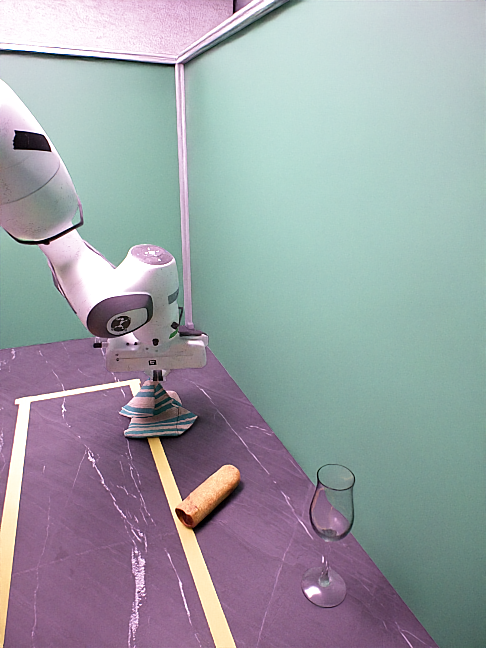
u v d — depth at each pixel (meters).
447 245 0.448
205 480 0.798
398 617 0.570
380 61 0.503
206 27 1.266
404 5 0.460
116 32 1.183
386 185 0.519
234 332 1.089
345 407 0.663
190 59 1.129
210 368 1.201
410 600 0.577
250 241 0.922
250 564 0.639
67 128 1.161
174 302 0.781
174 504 0.744
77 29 1.146
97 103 1.167
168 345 0.870
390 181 0.512
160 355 0.880
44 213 0.526
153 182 1.290
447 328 0.461
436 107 0.438
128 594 0.594
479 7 0.383
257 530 0.696
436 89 0.436
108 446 0.884
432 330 0.481
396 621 0.565
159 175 1.290
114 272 0.712
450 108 0.423
